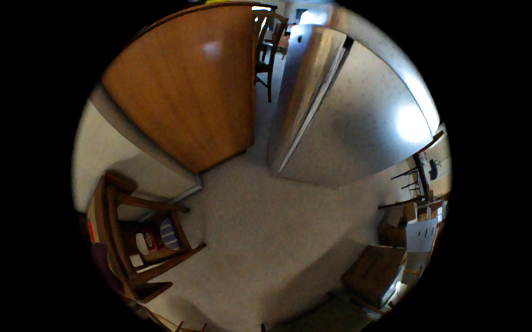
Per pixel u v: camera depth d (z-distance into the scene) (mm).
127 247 325
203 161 686
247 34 161
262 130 1017
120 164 209
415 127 103
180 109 311
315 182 812
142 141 273
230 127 559
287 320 417
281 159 582
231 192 820
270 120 1067
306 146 431
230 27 117
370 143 291
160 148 412
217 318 390
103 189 106
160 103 234
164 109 264
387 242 574
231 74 296
